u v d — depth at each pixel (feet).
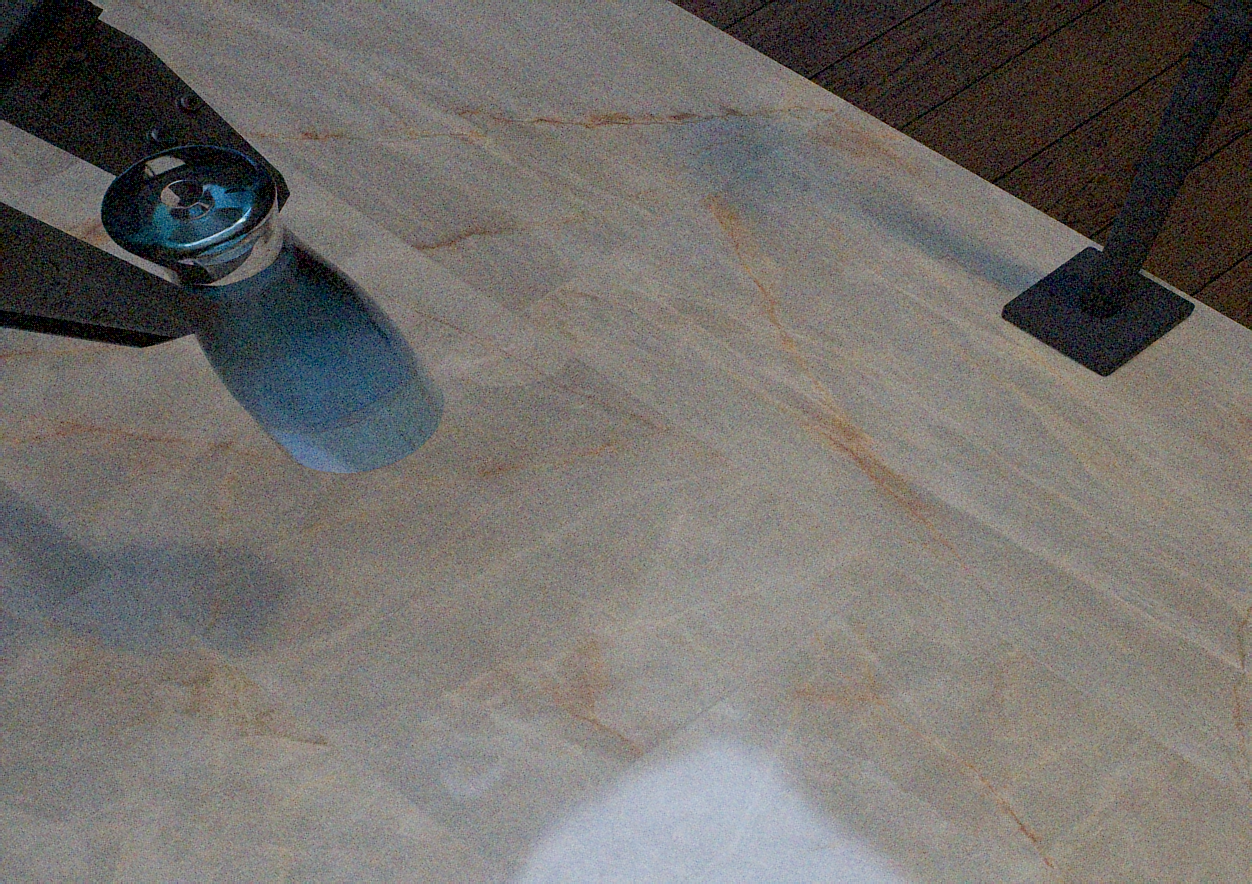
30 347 3.031
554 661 2.729
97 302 1.669
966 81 6.431
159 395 2.979
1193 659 2.712
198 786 2.641
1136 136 6.294
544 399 2.961
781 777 2.632
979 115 6.352
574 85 3.296
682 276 3.079
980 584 2.781
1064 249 3.093
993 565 2.796
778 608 2.767
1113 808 2.600
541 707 2.693
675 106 3.267
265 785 2.640
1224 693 2.684
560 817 2.608
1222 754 2.637
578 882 2.560
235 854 2.589
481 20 3.379
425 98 3.287
